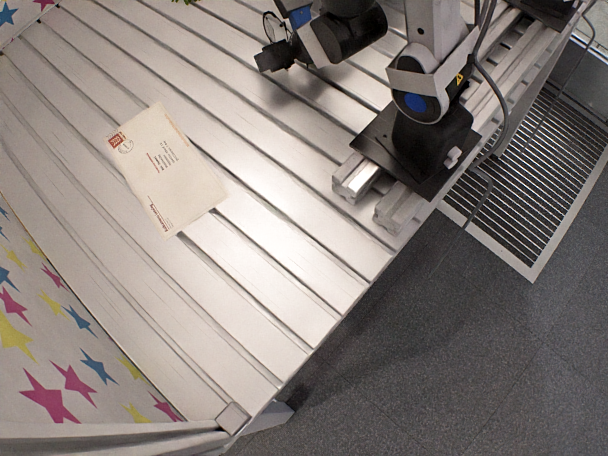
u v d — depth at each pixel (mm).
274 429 1258
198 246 577
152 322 551
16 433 143
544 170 1557
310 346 521
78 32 768
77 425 196
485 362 1304
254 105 671
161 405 466
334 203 593
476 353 1317
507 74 630
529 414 1230
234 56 714
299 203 595
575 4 654
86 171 633
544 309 1357
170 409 481
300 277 554
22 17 769
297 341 535
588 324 1326
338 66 688
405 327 1362
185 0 768
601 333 1311
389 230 565
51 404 250
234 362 516
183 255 572
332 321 531
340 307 537
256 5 759
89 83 707
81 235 591
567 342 1309
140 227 591
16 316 318
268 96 669
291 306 540
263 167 619
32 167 644
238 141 639
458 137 497
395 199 546
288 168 617
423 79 411
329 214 586
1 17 727
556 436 1195
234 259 567
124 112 674
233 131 657
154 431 283
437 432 1231
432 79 405
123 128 659
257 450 1234
